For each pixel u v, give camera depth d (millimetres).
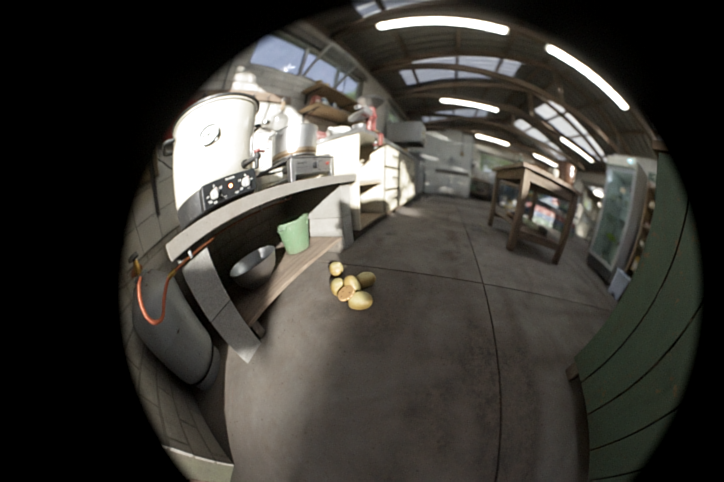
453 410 355
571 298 763
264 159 536
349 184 889
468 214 2319
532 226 1309
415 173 2626
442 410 356
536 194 1420
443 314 645
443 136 3396
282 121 413
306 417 290
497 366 463
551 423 249
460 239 1327
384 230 1411
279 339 478
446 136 3377
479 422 317
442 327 593
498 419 314
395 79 1135
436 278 840
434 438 291
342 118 927
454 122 3887
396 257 1001
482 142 4441
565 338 515
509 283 846
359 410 343
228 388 236
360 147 1110
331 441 254
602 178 1370
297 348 466
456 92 1714
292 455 178
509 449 229
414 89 1518
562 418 245
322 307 638
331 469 185
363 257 991
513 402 348
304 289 724
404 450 263
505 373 434
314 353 465
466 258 1045
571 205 801
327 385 386
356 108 566
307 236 853
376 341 533
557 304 711
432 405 369
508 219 1447
